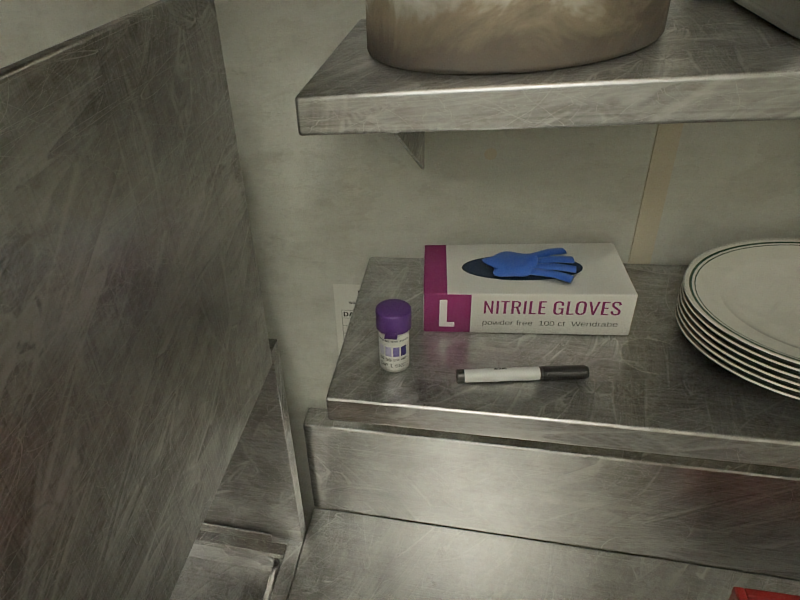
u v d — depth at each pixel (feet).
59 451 1.502
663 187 2.625
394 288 2.925
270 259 3.392
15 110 1.295
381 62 1.893
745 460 2.010
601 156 2.635
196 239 2.184
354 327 2.711
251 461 3.646
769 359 1.975
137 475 1.874
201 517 2.363
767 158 2.471
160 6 1.852
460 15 1.607
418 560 3.756
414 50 1.738
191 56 2.066
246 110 2.950
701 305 2.213
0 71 1.274
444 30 1.650
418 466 3.687
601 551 3.655
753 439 1.962
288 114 2.905
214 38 2.235
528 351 2.435
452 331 2.590
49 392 1.453
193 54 2.080
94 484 1.654
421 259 3.110
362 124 1.734
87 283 1.574
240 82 2.881
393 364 2.402
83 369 1.578
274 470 3.635
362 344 2.605
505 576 3.603
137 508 1.885
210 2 2.186
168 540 2.101
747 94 1.448
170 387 2.053
